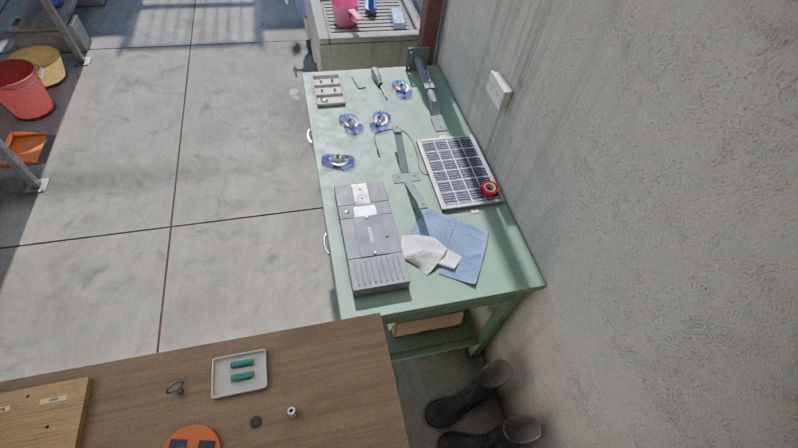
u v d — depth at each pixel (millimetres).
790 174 587
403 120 1660
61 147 2403
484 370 1575
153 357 937
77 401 854
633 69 832
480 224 1375
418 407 1719
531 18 1154
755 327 665
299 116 2743
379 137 1588
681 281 790
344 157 1468
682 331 803
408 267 1252
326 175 1447
